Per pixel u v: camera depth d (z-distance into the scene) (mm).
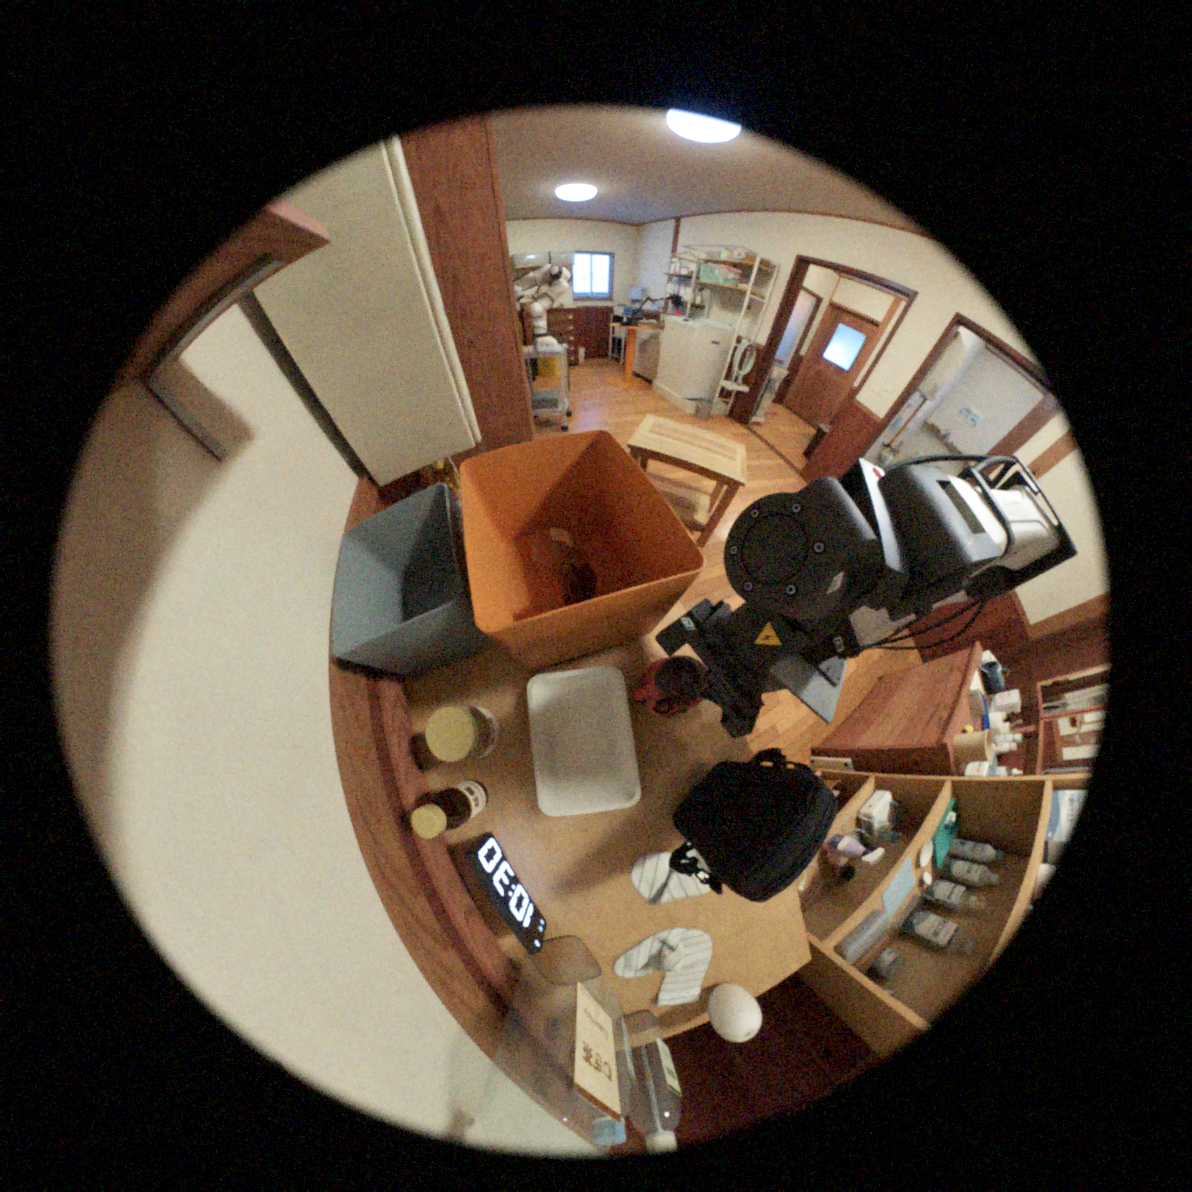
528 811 275
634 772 271
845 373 1490
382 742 251
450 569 399
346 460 302
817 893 429
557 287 846
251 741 96
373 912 111
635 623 277
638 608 233
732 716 166
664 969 154
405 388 245
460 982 108
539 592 378
